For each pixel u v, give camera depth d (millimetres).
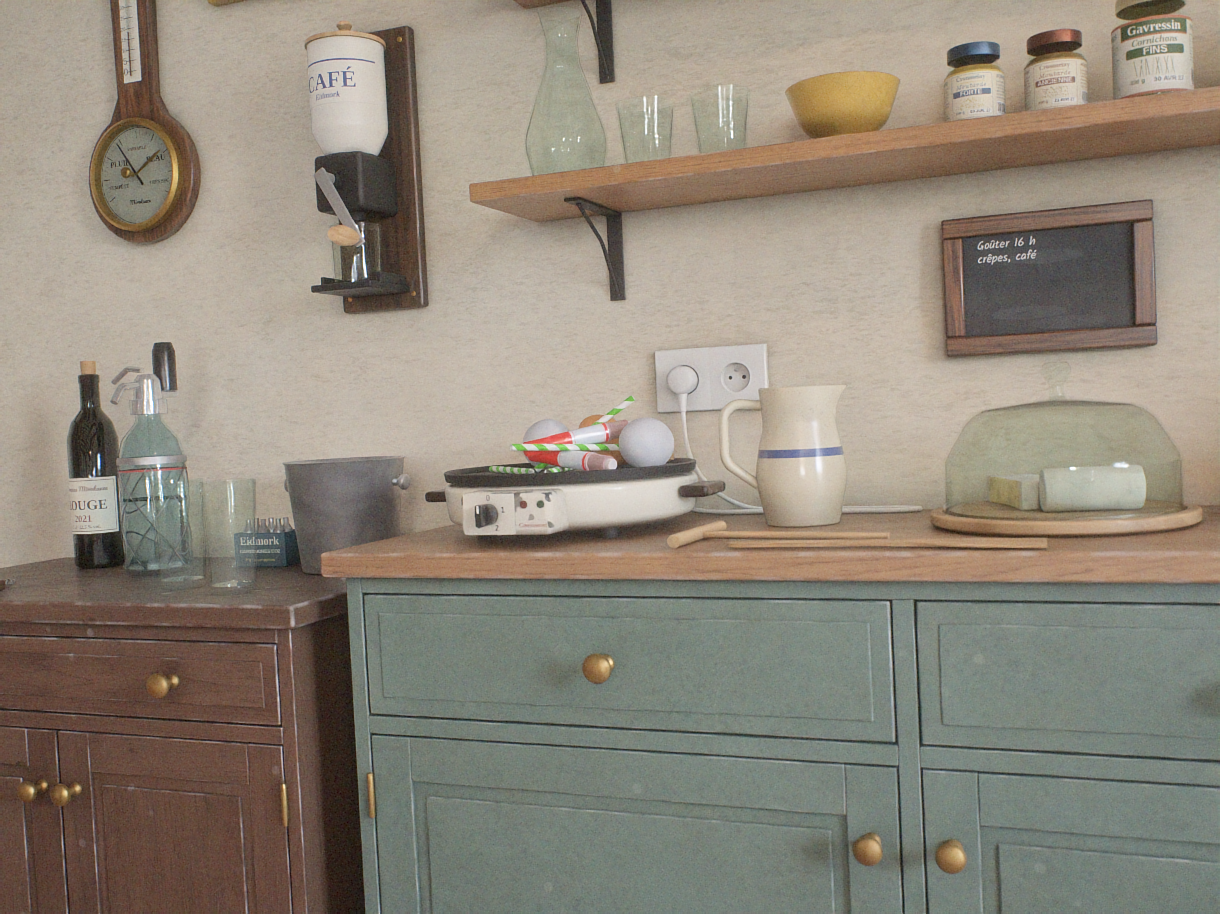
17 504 2070
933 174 1463
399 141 1735
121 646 1464
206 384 1909
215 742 1420
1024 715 1080
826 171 1410
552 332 1684
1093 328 1409
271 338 1859
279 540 1722
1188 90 1199
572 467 1394
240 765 1408
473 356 1732
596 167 1435
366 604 1332
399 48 1727
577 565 1214
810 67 1533
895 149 1307
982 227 1445
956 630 1098
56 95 1990
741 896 1191
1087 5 1411
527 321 1697
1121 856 1060
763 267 1569
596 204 1550
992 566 1066
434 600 1300
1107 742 1057
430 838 1319
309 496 1589
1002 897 1099
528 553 1235
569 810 1255
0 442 2077
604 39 1628
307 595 1419
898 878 1131
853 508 1481
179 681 1432
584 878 1253
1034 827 1084
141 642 1453
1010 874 1095
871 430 1529
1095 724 1058
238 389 1887
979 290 1456
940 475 1500
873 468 1530
